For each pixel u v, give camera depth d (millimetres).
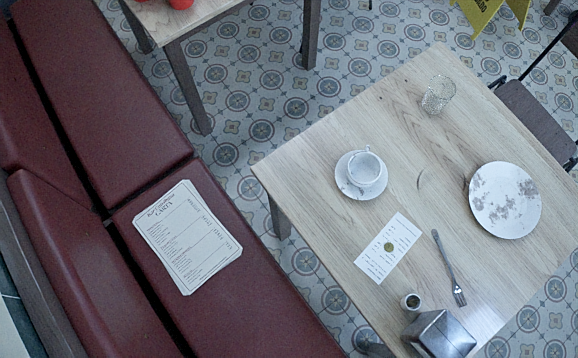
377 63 2046
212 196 1288
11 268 696
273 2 2194
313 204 1013
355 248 974
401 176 1039
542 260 957
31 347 617
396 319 914
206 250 1221
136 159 1334
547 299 1621
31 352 607
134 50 2085
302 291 1651
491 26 2151
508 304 920
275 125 1919
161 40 1197
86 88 1437
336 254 969
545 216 998
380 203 1014
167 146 1350
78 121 1387
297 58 2056
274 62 2047
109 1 2220
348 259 965
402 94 1126
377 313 919
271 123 1923
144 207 1275
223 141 1891
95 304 748
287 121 1927
